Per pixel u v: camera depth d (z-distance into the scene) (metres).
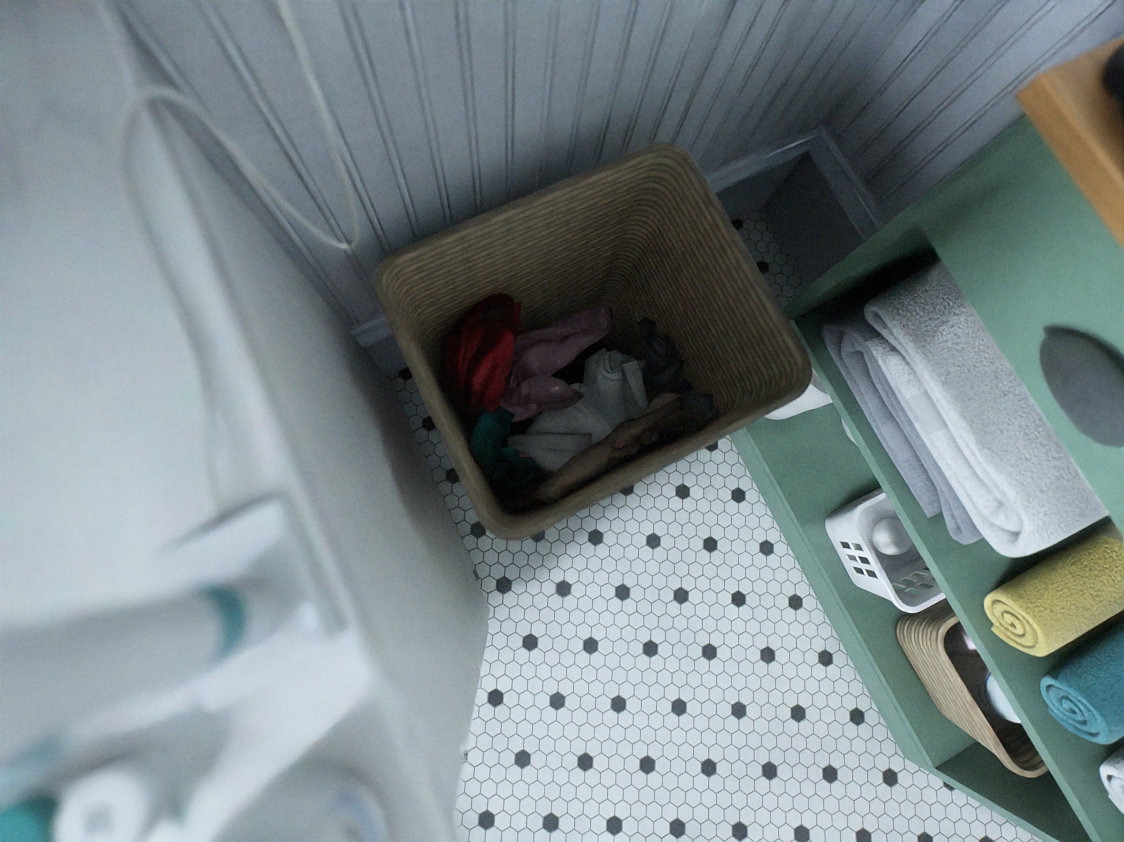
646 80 0.647
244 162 0.365
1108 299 0.404
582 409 0.883
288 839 0.177
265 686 0.238
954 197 0.473
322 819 0.193
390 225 0.676
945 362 0.657
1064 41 0.652
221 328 0.267
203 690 0.224
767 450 1.044
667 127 0.765
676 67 0.650
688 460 1.121
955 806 1.025
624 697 1.028
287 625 0.230
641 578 1.071
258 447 0.257
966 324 0.667
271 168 0.507
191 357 0.259
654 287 0.877
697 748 1.018
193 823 0.227
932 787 1.029
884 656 0.984
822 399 0.884
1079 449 0.469
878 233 0.586
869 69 0.884
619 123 0.703
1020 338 0.474
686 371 0.898
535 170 0.713
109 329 0.264
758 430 1.051
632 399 0.884
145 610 0.155
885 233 0.578
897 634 0.977
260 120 0.455
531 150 0.669
